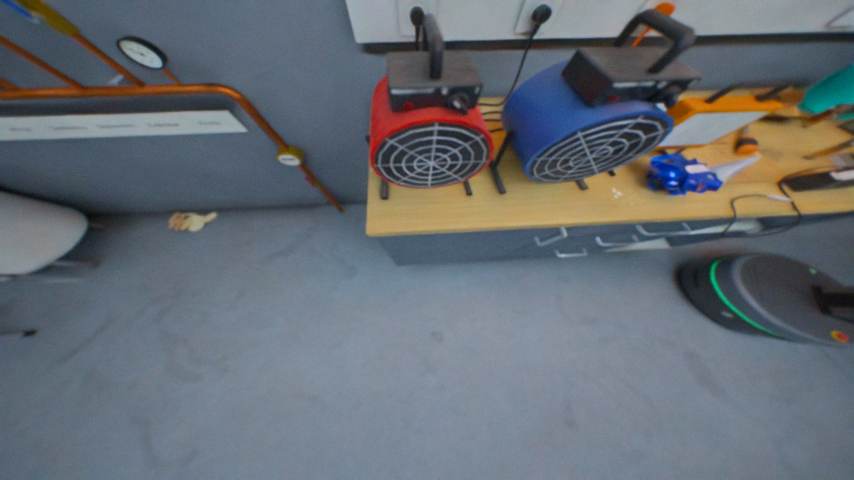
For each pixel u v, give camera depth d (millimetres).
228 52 564
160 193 1245
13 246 963
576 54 316
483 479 834
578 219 479
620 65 283
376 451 874
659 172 476
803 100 691
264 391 975
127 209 1420
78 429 908
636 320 1133
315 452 873
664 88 281
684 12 511
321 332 1102
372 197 512
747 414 936
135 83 562
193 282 1236
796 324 906
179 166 1014
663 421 923
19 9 394
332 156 1009
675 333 1101
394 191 521
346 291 1210
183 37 527
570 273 1267
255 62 592
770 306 944
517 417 930
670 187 496
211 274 1261
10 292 1205
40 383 990
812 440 893
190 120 754
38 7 411
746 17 529
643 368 1023
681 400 961
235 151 936
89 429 908
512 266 1289
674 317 1141
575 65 320
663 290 1216
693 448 880
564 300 1186
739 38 605
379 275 1259
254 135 852
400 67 279
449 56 297
